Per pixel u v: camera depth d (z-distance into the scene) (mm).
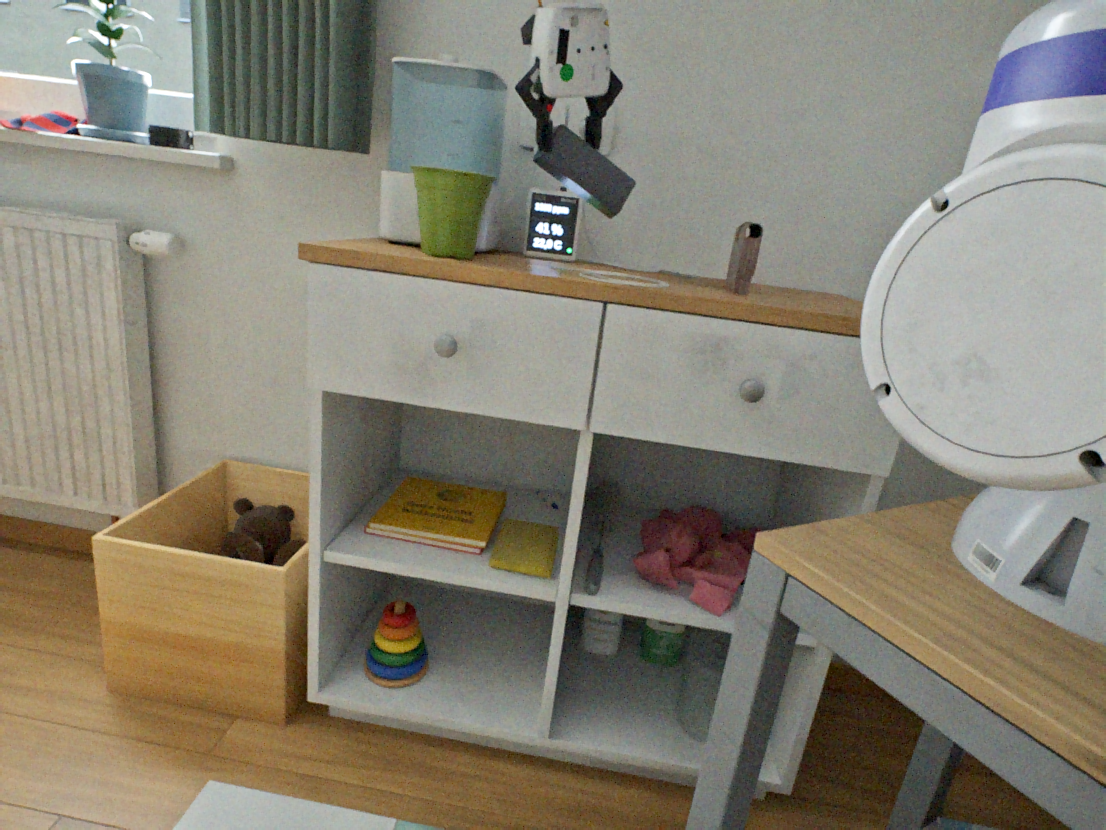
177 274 1287
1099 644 420
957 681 384
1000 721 366
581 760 1087
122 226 1191
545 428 1272
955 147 1059
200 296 1294
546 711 1019
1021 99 301
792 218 1120
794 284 1150
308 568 1088
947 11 1008
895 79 1042
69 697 1095
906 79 1041
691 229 1145
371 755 1057
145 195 1249
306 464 1373
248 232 1245
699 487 1267
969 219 311
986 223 304
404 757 1061
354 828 922
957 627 418
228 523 1401
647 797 1044
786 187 1107
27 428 1329
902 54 1032
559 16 779
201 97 1050
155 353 1342
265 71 1034
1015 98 304
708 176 1117
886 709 1317
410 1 1096
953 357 320
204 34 1032
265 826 909
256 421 1358
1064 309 280
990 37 1011
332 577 1054
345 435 1020
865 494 857
